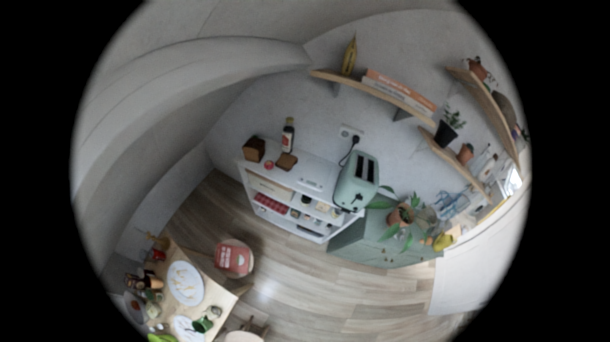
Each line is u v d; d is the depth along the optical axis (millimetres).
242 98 758
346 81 322
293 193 871
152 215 823
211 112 653
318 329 612
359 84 312
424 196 671
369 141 638
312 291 926
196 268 413
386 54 324
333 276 1045
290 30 258
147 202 754
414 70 306
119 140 51
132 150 185
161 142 375
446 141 310
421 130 419
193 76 124
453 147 387
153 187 824
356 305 797
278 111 737
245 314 655
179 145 676
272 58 272
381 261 861
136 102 59
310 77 535
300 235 1305
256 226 1329
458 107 265
